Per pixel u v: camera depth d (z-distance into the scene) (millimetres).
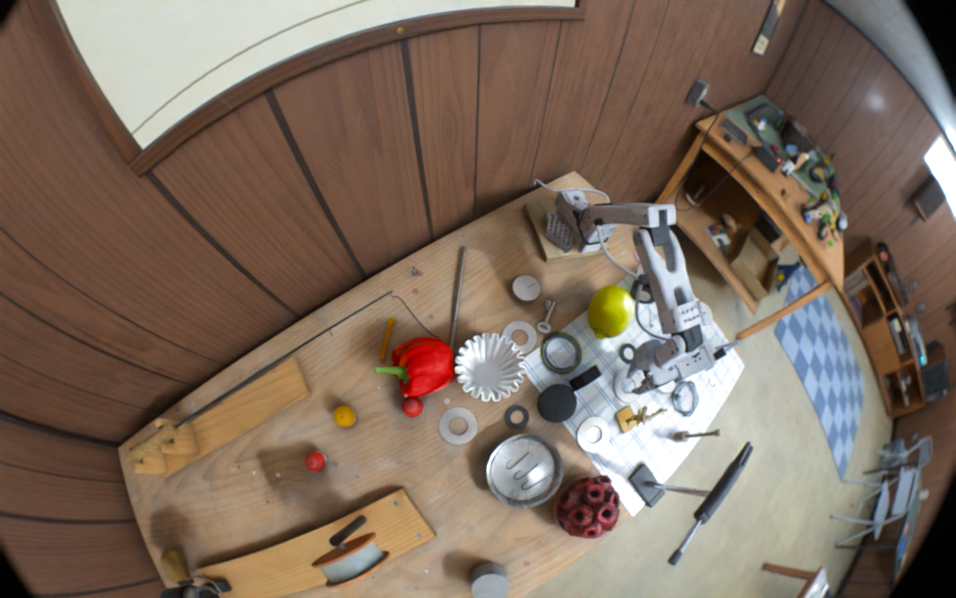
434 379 383
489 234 567
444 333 480
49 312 124
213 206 258
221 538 292
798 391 1024
